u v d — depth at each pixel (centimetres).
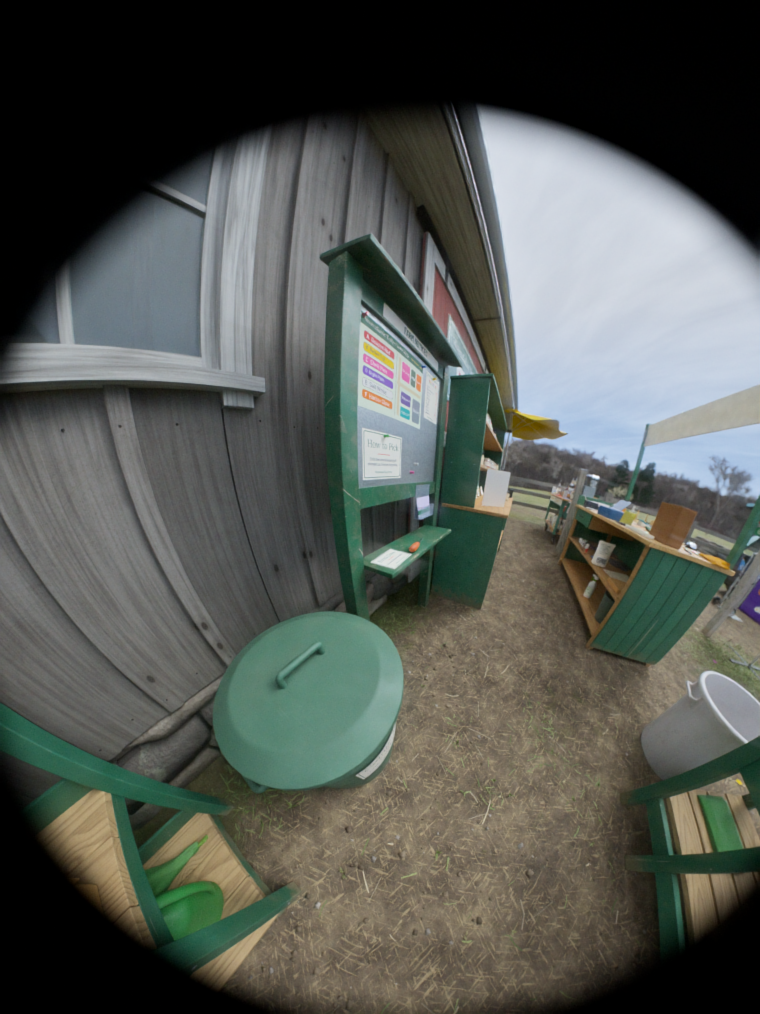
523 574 219.3
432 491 111.1
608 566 147.6
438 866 32.7
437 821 45.5
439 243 57.0
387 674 41.9
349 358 37.2
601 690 88.5
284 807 42.8
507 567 233.2
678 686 77.5
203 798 29.2
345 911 19.4
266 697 31.8
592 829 34.4
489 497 139.5
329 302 28.5
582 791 47.4
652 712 68.7
